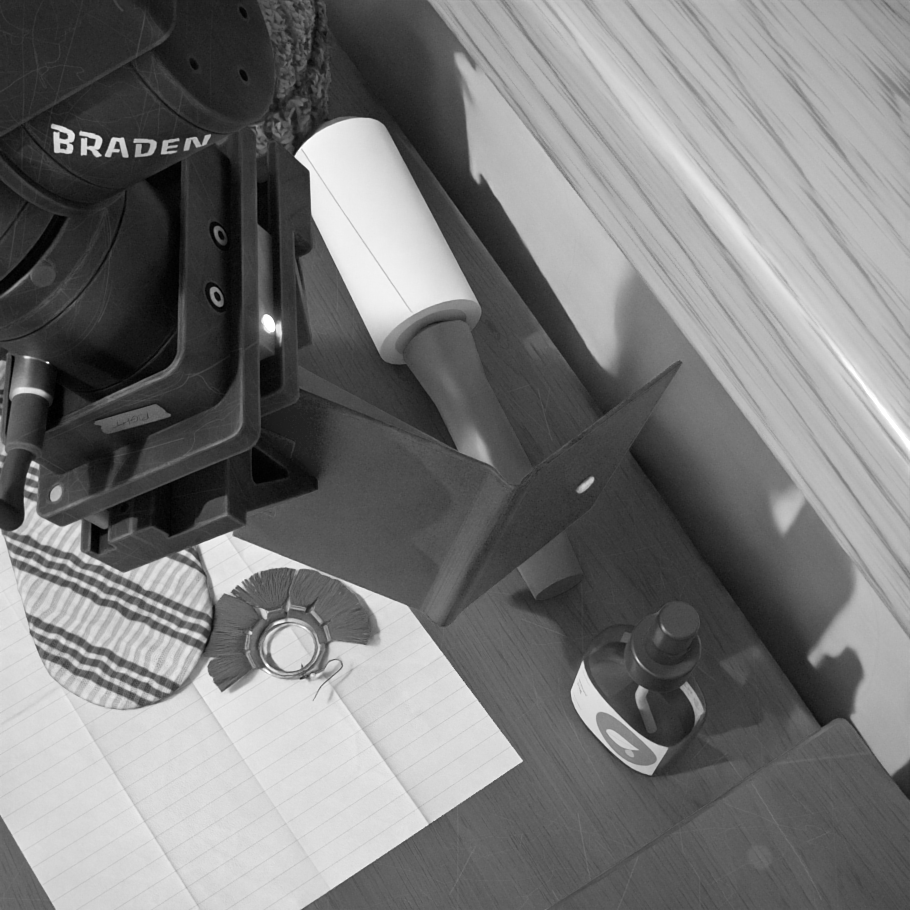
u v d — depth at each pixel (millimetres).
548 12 151
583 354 706
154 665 572
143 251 356
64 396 397
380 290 616
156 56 279
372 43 775
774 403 143
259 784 557
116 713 566
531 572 584
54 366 366
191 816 549
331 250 641
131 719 566
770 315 137
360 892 540
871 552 139
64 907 530
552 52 153
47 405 363
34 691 568
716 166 140
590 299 672
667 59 147
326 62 658
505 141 680
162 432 369
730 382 149
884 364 131
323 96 678
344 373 645
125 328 360
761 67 147
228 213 388
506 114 666
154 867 539
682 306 152
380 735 569
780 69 147
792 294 135
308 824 551
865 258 136
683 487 670
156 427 368
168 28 272
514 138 670
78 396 393
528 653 589
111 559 398
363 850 547
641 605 602
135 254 354
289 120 637
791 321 135
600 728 559
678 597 604
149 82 283
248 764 560
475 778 563
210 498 387
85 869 537
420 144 777
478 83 679
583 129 154
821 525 571
